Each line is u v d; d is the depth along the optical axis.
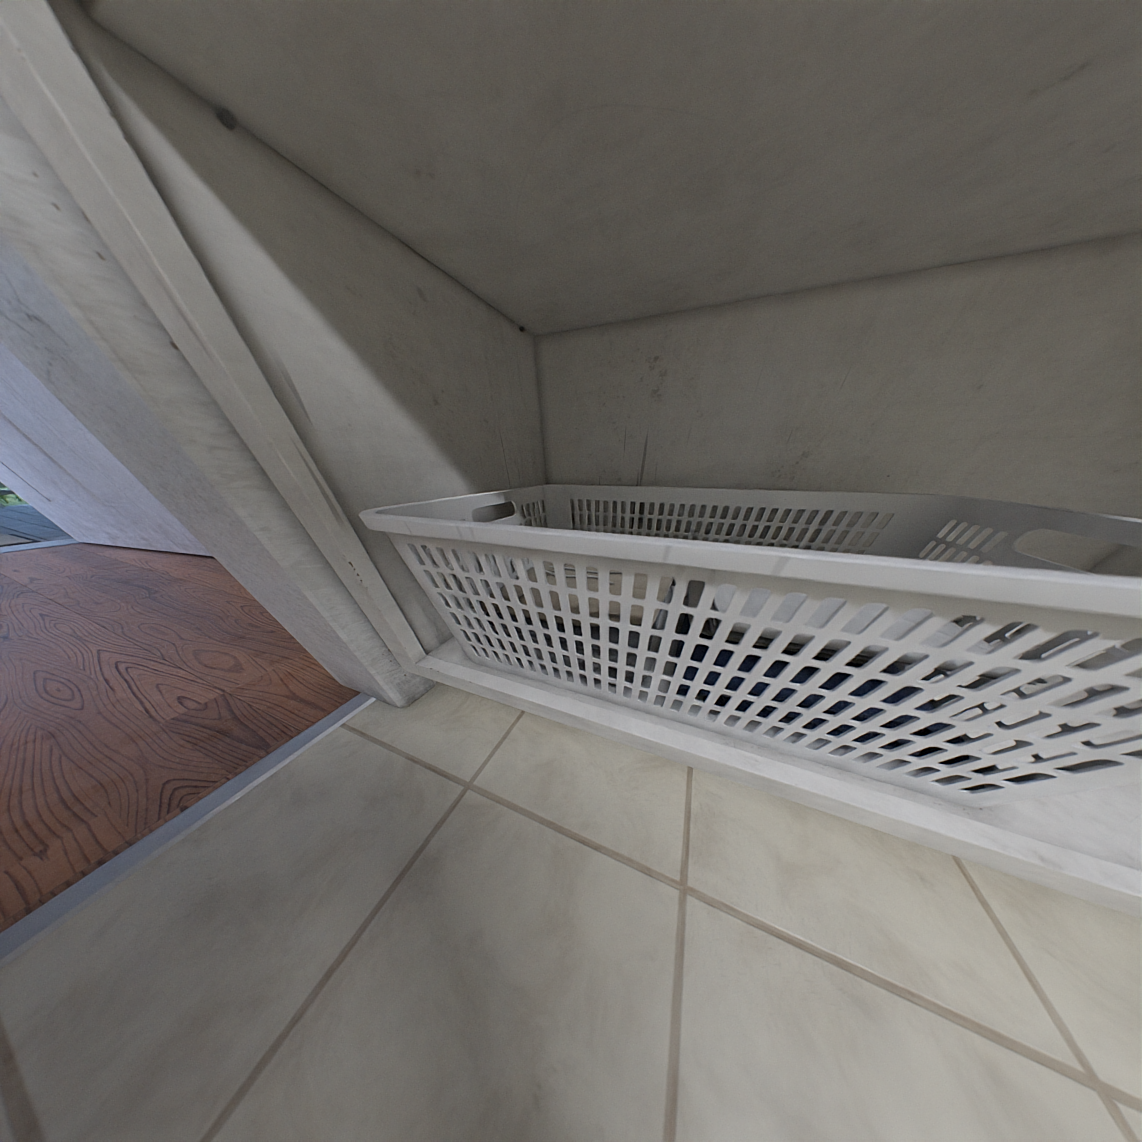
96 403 0.189
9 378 0.713
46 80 0.109
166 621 0.617
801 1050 0.166
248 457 0.207
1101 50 0.129
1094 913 0.216
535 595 0.354
